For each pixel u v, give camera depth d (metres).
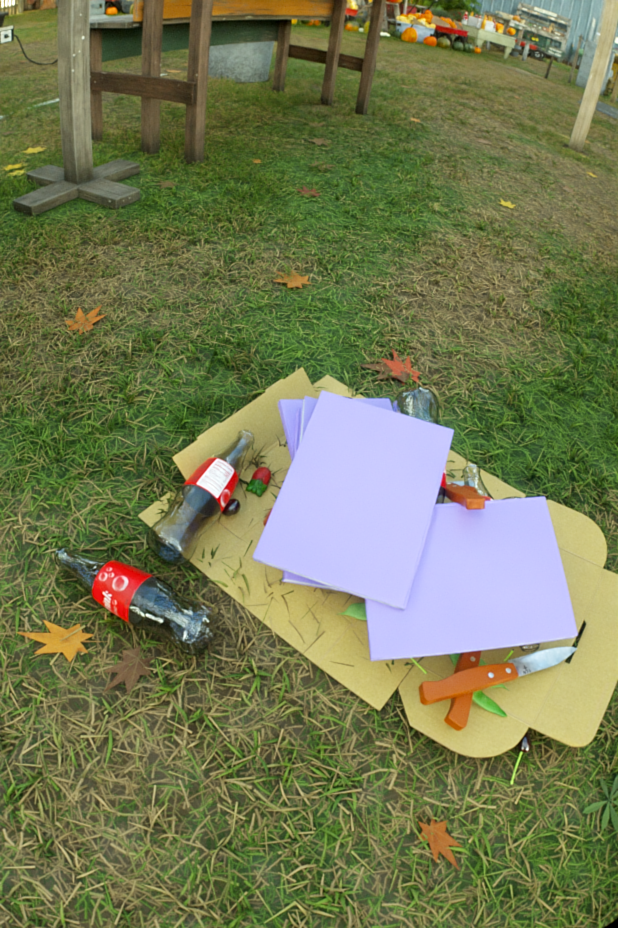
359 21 8.549
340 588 0.584
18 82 2.581
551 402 0.975
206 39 1.315
